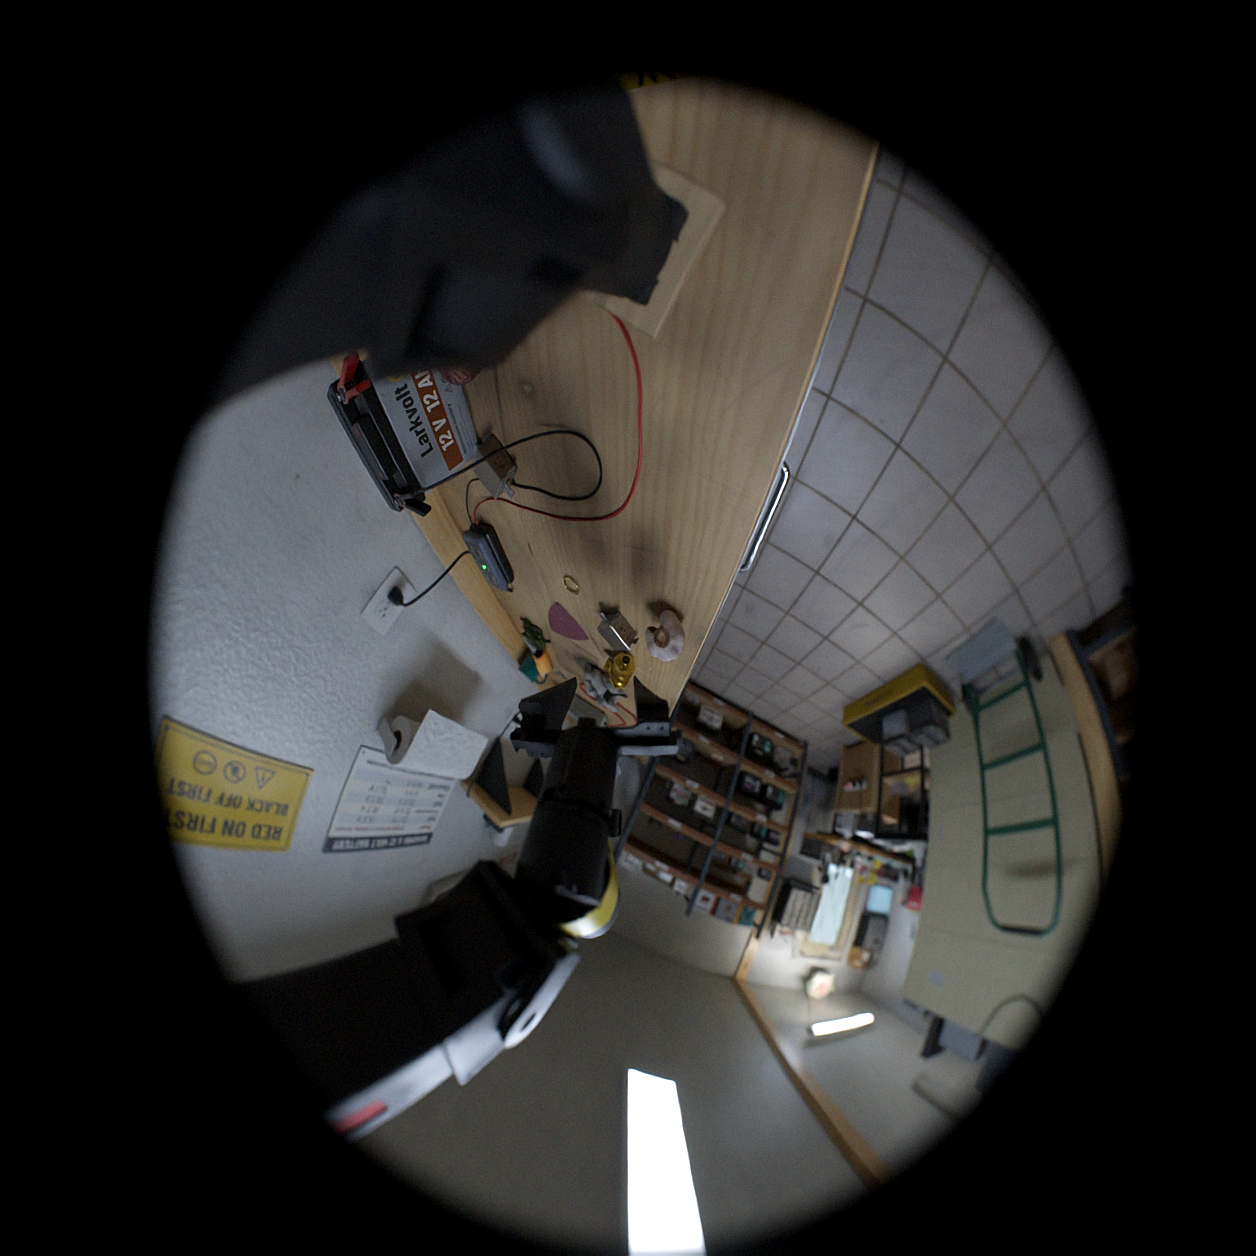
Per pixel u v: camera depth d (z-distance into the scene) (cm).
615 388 12.7
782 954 155.9
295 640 13.7
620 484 19.6
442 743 44.5
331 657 21.2
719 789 235.8
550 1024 58.0
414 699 43.7
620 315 7.8
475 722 70.1
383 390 7.7
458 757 51.1
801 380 7.7
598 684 59.9
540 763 126.0
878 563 69.4
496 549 36.5
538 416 16.3
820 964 142.0
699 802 194.2
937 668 73.9
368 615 27.2
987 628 41.6
